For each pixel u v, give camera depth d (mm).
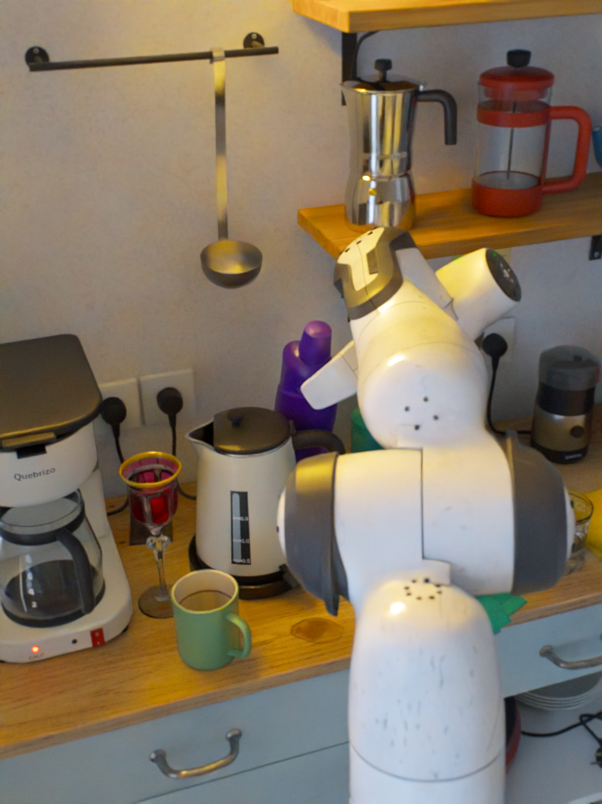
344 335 1561
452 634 641
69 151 1298
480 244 1323
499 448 726
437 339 774
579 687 1775
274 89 1348
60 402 1139
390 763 658
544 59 1457
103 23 1241
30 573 1193
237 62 1315
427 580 678
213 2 1272
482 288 1080
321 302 1521
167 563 1404
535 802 1605
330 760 1326
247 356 1522
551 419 1577
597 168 1572
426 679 637
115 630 1257
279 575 1337
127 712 1160
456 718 643
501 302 1088
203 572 1235
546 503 690
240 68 1320
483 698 652
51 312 1389
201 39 1287
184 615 1175
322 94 1372
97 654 1245
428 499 696
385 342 797
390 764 658
